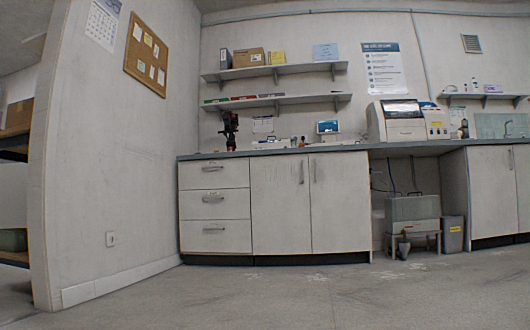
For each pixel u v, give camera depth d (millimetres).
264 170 2372
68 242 1278
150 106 2178
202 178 2456
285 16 3128
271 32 3137
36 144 1170
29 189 1155
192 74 3038
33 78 3801
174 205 2516
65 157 1303
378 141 2333
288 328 1082
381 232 2740
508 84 2590
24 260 1208
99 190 1563
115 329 1015
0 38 3005
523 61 2569
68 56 1293
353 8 2972
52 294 1101
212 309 1338
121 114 1803
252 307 1363
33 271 1114
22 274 1668
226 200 2403
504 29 2640
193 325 1128
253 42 3162
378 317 1091
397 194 2747
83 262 1368
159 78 2297
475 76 2678
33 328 887
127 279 1719
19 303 1122
